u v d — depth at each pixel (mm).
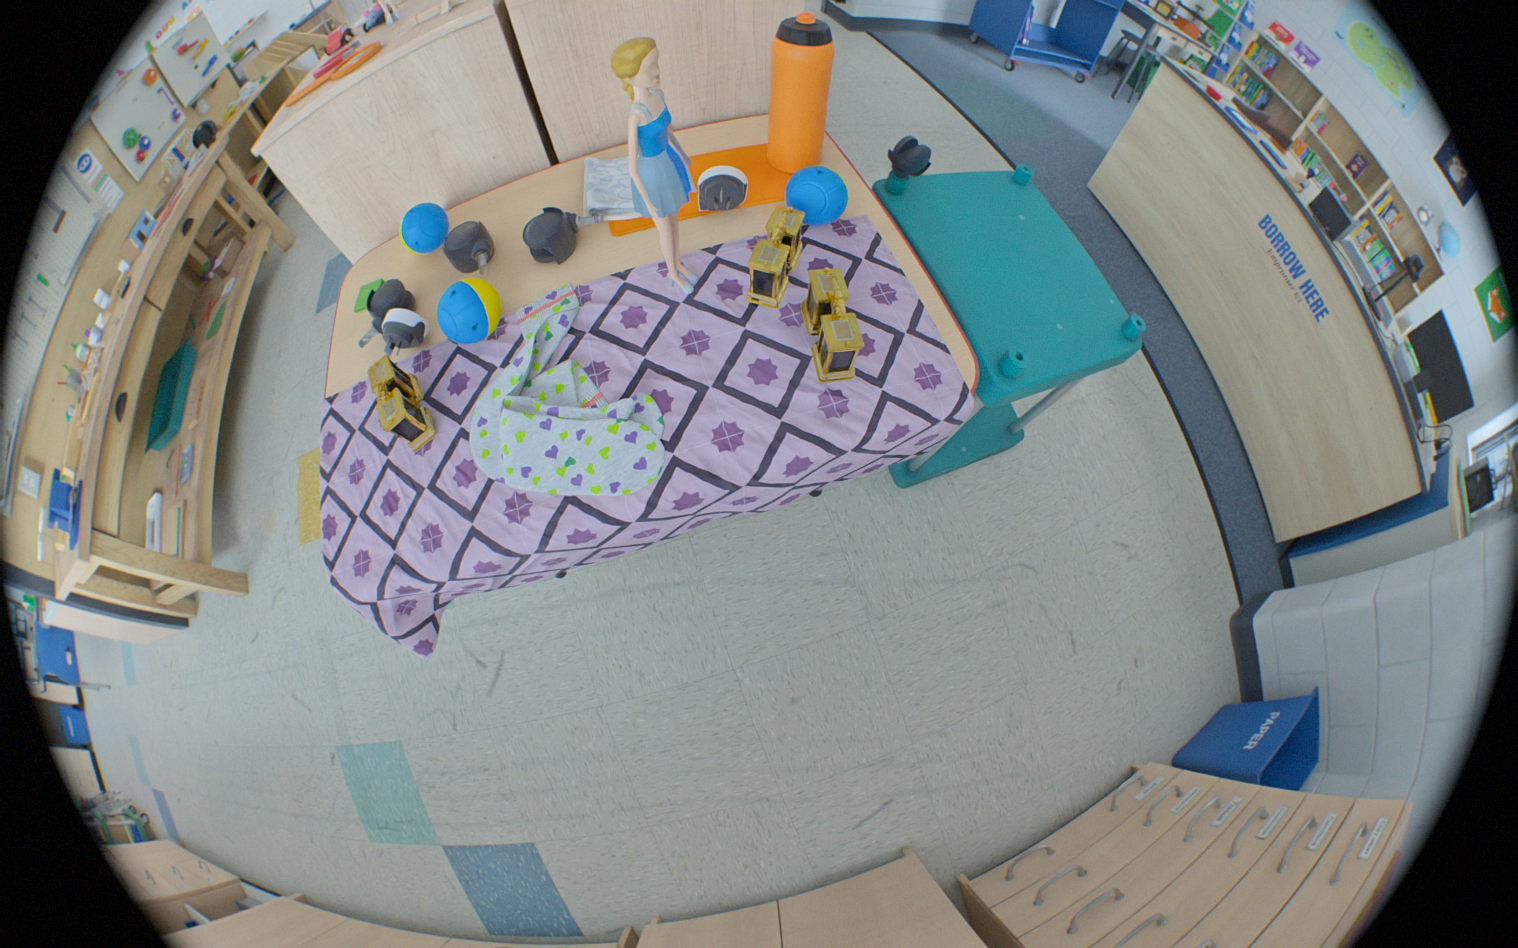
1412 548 394
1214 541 1054
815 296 436
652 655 974
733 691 955
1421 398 370
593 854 818
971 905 719
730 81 598
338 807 766
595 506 437
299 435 1109
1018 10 1435
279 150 331
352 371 485
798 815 868
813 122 493
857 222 552
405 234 480
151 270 507
